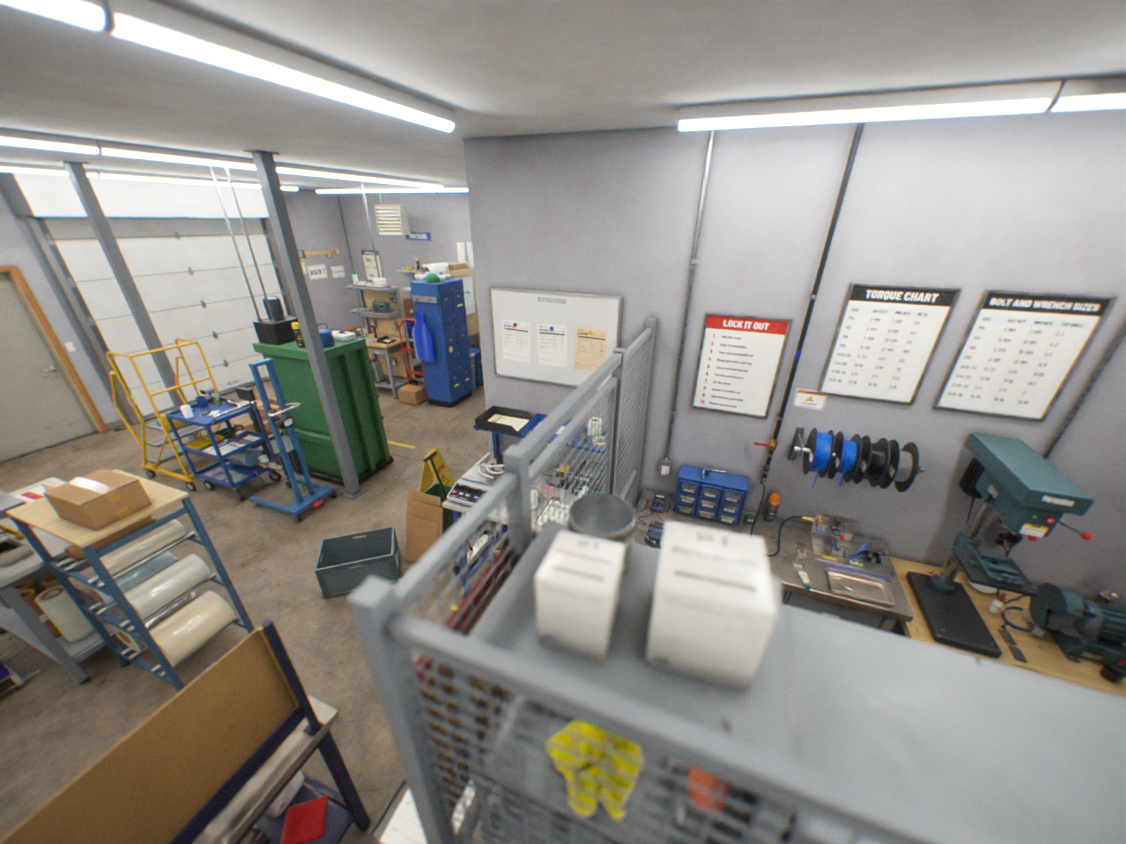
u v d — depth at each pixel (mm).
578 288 2631
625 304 2569
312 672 2762
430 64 1283
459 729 1148
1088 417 2010
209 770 1277
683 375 2628
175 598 2518
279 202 3265
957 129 1762
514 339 2927
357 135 2441
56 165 4238
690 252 2319
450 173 4537
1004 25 983
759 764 504
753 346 2405
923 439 2301
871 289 2095
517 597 935
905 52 1147
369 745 2386
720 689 757
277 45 1153
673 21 984
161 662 2394
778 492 2733
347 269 8806
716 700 740
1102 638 2015
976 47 1108
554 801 921
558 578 754
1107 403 1963
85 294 5295
